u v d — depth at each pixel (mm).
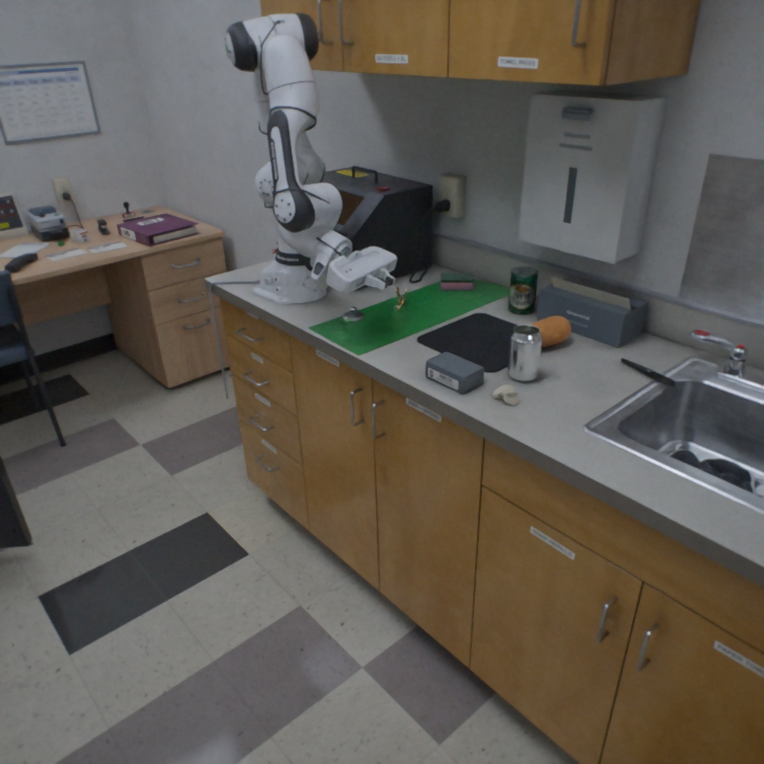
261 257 2998
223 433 2912
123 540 2321
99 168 3304
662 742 1260
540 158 1570
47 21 2937
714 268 1460
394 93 2015
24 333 2590
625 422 1289
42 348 3437
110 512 2457
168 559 2233
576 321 1611
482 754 1615
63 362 3533
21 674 1849
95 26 3068
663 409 1393
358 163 2257
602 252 1531
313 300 1853
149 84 3252
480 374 1388
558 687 1449
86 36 3058
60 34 2987
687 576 1081
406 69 1511
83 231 2961
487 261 1939
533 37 1243
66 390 3294
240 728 1690
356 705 1739
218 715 1724
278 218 1462
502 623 1527
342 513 1956
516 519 1360
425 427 1490
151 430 2948
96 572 2188
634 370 1450
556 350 1547
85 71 3101
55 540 2330
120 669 1855
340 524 1992
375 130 2136
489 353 1532
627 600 1201
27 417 3074
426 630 1814
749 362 1455
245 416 2263
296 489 2150
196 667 1854
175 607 2048
